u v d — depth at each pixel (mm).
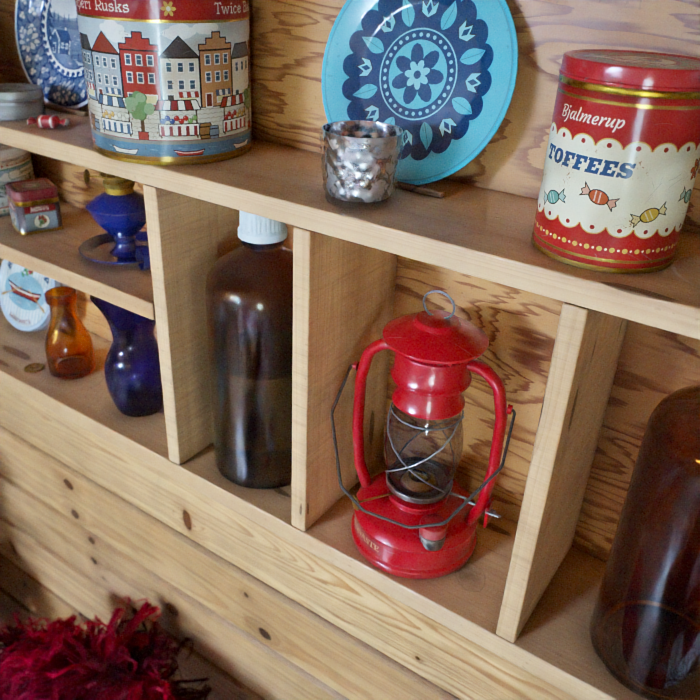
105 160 701
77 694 1188
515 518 772
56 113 847
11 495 1537
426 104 626
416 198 612
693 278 480
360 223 557
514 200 618
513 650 635
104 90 651
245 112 703
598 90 441
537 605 673
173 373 774
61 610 1621
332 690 1125
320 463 727
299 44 703
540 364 684
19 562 1656
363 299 698
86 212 983
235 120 689
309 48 698
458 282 702
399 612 952
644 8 525
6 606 1818
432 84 620
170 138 659
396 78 637
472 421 756
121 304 774
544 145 604
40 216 899
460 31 599
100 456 1252
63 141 732
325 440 721
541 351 679
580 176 467
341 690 1100
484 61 590
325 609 1044
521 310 674
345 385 721
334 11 668
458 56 603
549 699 856
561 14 559
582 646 635
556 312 655
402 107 638
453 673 937
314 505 744
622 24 537
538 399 700
